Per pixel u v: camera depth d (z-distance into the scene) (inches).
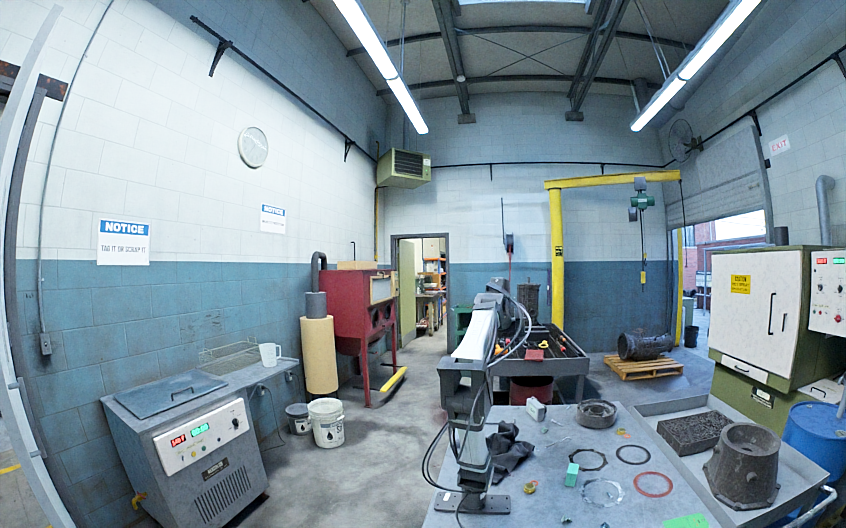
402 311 216.69
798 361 38.49
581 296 181.75
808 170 49.96
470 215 196.16
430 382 147.30
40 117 17.00
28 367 17.13
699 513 15.02
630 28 104.30
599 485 24.24
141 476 29.69
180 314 57.94
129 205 42.93
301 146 110.13
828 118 33.56
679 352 152.49
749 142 78.58
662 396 101.35
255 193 86.45
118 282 40.76
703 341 164.37
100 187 34.88
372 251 186.98
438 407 118.03
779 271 47.39
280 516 49.37
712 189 114.48
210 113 63.04
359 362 157.98
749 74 67.55
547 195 185.80
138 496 27.92
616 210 176.17
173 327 55.37
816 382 35.19
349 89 147.16
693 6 72.58
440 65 160.01
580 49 131.89
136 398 36.39
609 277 177.72
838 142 32.11
